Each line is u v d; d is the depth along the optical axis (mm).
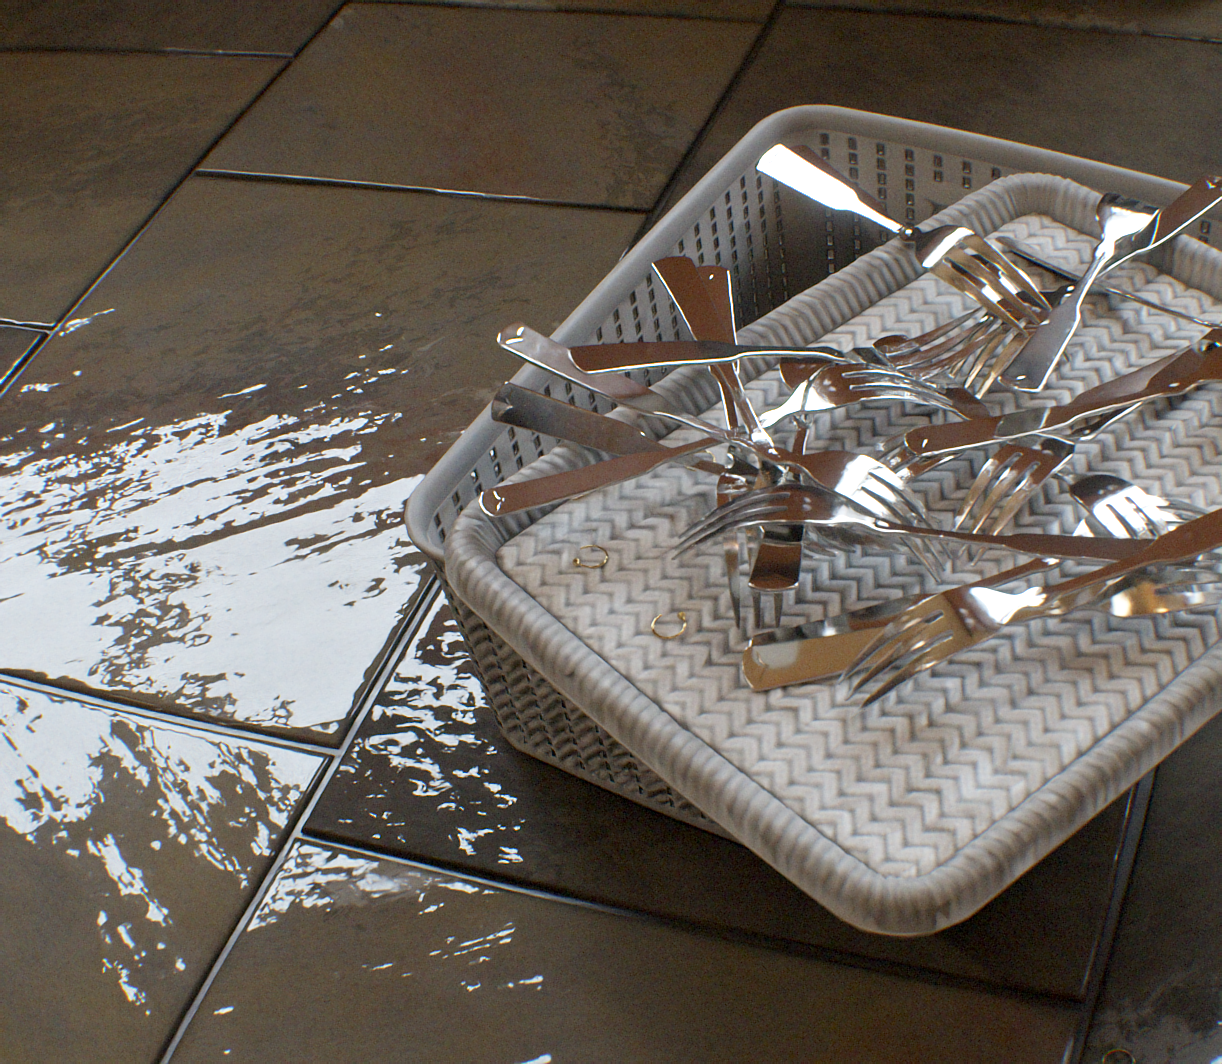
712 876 854
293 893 874
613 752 857
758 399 850
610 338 942
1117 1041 764
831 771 698
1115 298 874
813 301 876
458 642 978
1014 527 776
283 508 1071
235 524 1067
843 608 756
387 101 1384
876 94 1306
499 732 932
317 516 1062
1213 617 728
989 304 824
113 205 1334
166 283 1252
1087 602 718
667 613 765
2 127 1446
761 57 1361
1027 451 771
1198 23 1327
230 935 865
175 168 1359
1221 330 839
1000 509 784
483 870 871
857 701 719
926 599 705
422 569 1021
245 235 1280
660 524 800
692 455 796
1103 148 1225
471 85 1384
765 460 758
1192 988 776
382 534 1044
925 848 668
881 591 759
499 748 924
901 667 730
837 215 1062
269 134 1372
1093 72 1295
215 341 1196
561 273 1196
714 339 807
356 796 913
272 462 1101
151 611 1025
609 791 896
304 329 1192
